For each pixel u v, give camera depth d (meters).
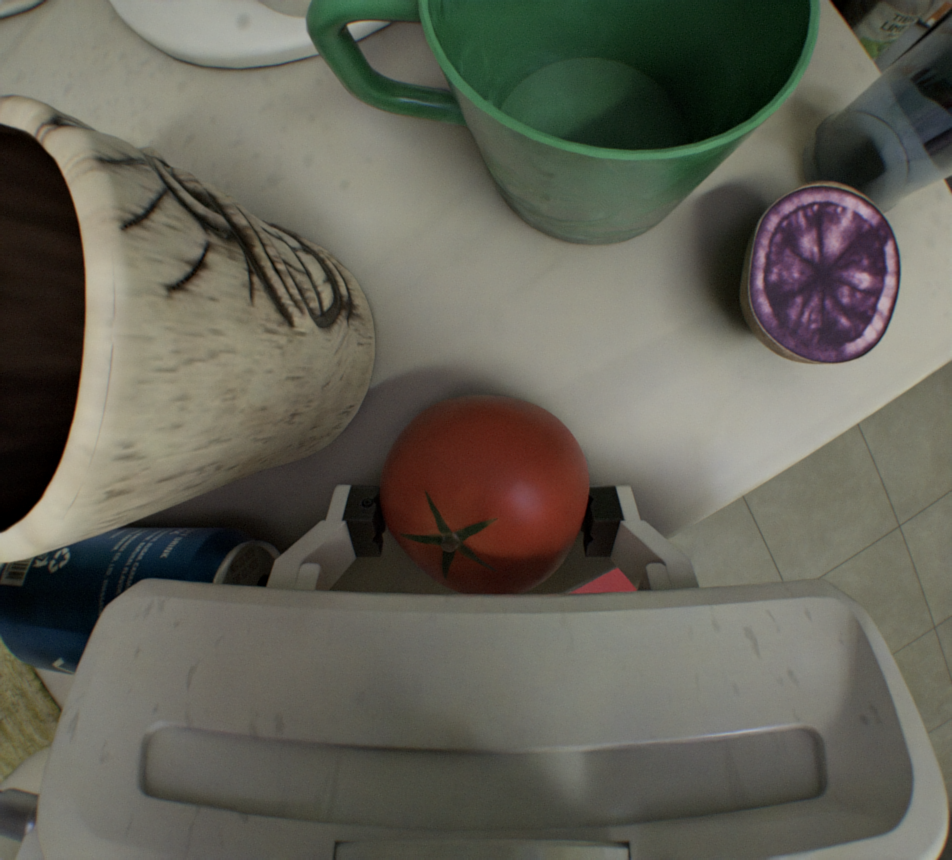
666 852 0.073
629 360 0.181
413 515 0.145
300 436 0.153
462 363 0.189
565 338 0.183
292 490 0.204
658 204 0.126
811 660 0.102
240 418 0.109
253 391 0.109
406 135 0.181
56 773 0.082
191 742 0.093
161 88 0.191
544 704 0.099
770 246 0.136
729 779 0.087
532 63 0.161
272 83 0.184
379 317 0.191
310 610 0.116
